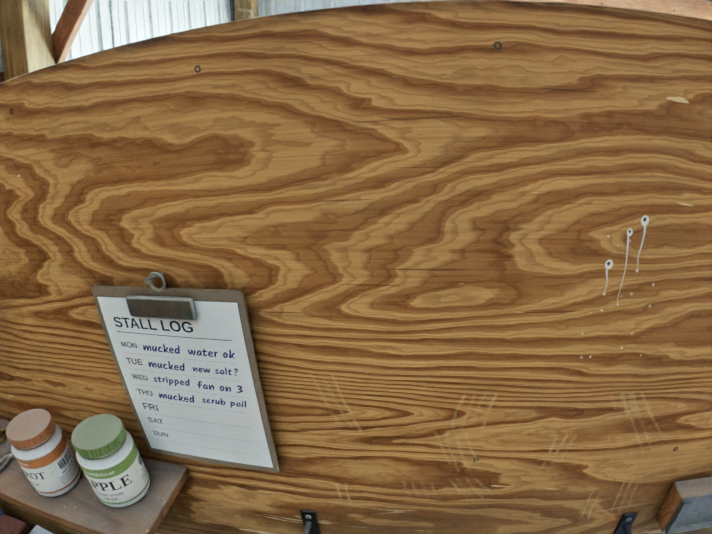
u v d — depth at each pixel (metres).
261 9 3.228
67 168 0.506
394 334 0.516
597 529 0.601
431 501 0.618
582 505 0.582
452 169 0.435
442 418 0.552
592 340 0.478
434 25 0.385
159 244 0.523
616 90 0.376
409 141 0.432
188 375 0.573
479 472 0.581
